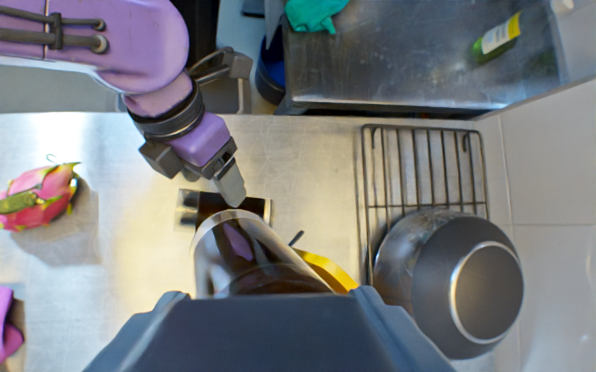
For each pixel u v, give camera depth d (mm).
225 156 361
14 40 158
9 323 422
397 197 622
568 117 510
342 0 624
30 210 391
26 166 456
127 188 494
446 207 632
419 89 665
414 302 486
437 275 478
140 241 491
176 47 254
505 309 486
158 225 501
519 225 612
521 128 600
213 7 806
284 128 575
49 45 178
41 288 444
